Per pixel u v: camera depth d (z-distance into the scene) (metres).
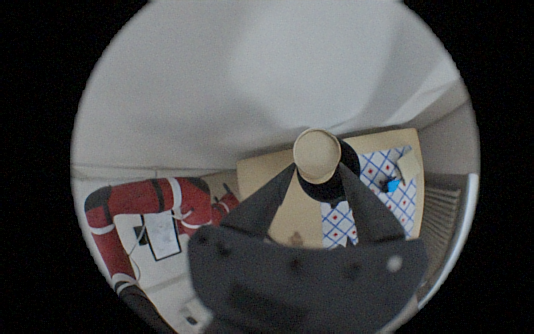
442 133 0.260
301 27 0.089
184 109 0.216
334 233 0.535
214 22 0.064
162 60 0.081
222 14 0.056
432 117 0.275
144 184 0.207
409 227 0.352
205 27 0.066
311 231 0.583
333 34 0.093
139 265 0.605
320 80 0.201
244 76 0.174
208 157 0.727
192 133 0.346
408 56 0.071
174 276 1.075
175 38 0.061
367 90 0.219
